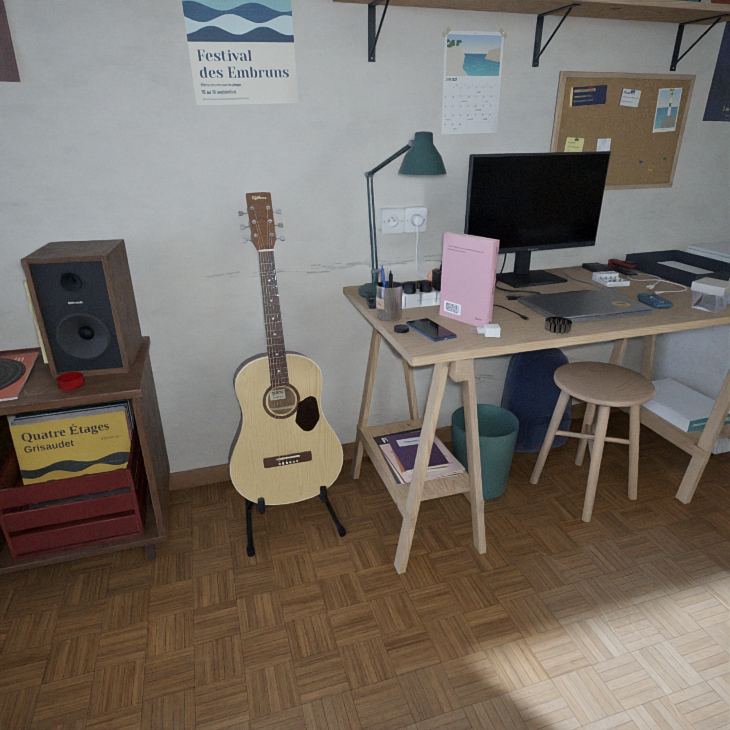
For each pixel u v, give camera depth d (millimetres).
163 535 1614
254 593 1569
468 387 1441
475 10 1682
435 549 1730
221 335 1850
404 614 1501
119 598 1554
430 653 1390
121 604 1534
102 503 1539
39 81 1432
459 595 1561
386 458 1782
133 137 1546
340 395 2085
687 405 2019
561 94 1860
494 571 1645
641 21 1864
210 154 1622
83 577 1626
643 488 2017
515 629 1456
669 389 2141
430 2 1570
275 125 1645
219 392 1930
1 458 1641
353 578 1620
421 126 1778
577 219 1897
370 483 2049
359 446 2019
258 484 1713
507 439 1846
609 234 2169
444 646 1409
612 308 1566
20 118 1450
